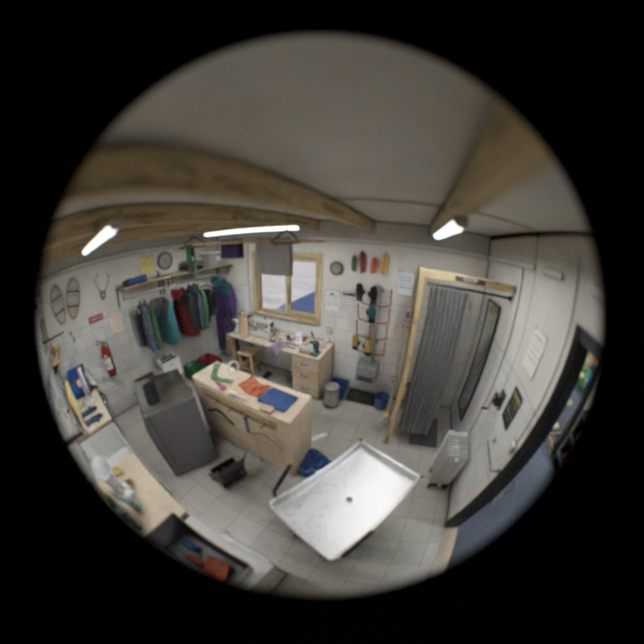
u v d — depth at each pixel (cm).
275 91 25.2
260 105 29.9
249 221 181.9
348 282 314.7
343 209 163.8
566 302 66.4
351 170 78.0
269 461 209.5
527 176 18.9
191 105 23.1
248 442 213.0
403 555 95.8
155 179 38.5
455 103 20.5
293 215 244.2
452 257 246.4
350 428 274.7
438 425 265.8
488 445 118.6
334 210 147.9
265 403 189.8
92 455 77.8
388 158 60.1
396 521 139.1
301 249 329.2
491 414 147.6
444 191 86.5
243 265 383.1
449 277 170.0
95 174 20.9
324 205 132.0
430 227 247.5
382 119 35.2
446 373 199.6
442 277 172.7
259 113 33.4
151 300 264.8
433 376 204.9
